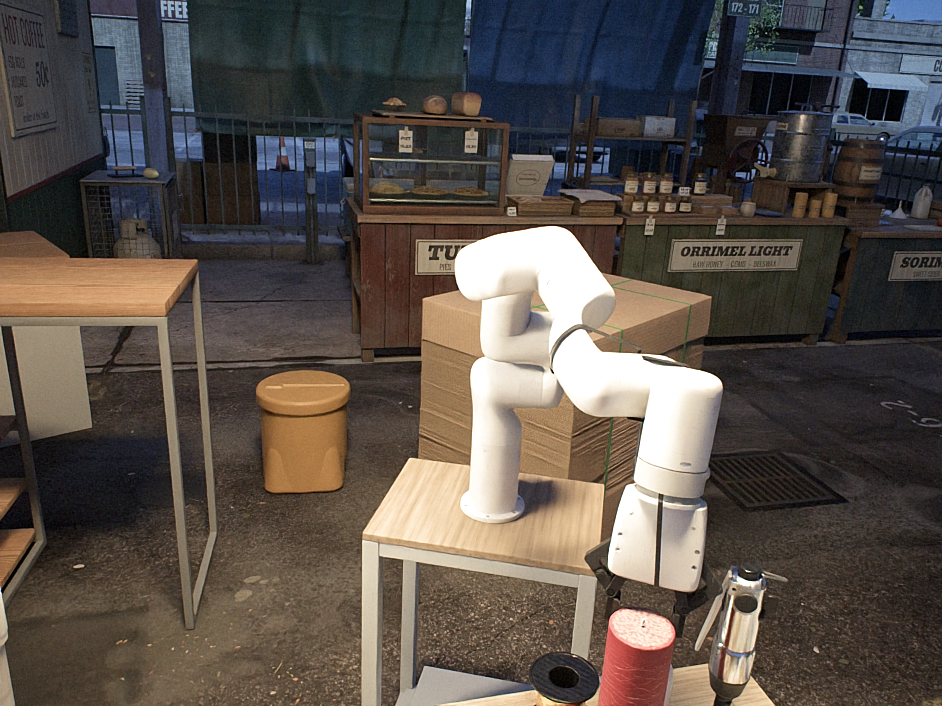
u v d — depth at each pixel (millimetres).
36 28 4217
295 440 2879
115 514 2771
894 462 3511
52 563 2478
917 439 3770
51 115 4439
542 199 4590
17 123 3832
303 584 2441
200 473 3084
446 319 2580
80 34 5278
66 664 2060
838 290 5186
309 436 2883
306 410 2829
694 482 816
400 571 2529
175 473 2044
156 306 1888
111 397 3755
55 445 3250
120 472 3062
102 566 2478
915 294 5216
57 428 3329
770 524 2938
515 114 7315
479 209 4288
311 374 3091
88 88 5454
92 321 1873
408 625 1783
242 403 3765
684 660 2201
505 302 1237
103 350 4375
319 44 6681
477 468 1432
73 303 1852
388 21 6724
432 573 2527
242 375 4118
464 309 2533
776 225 4762
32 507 2504
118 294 1940
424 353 2700
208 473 2571
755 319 4960
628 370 851
